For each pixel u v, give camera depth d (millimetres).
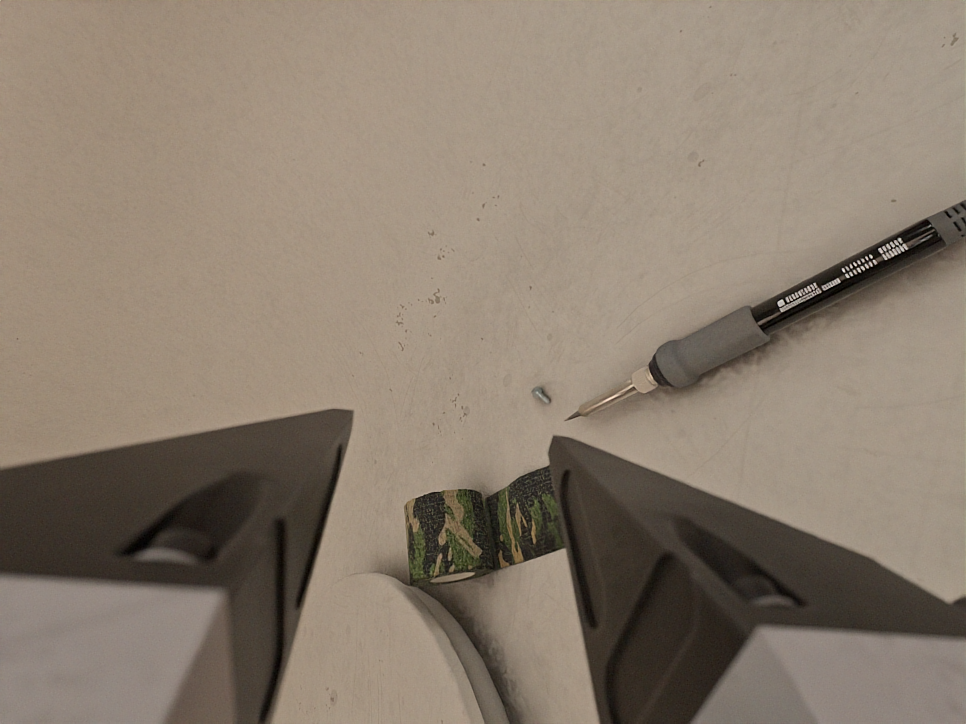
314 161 421
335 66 380
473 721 260
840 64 227
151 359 557
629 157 308
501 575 323
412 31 360
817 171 224
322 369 516
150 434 635
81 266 465
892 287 193
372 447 486
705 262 258
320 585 526
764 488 213
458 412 398
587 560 80
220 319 524
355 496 500
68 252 452
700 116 277
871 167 208
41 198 413
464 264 401
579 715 258
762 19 258
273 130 410
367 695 336
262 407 575
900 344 187
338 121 401
